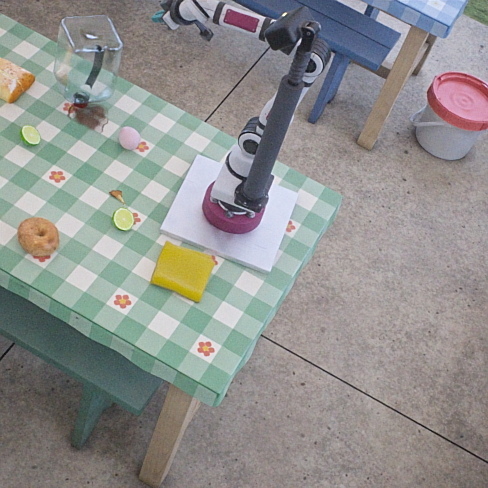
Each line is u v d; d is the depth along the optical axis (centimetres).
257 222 246.8
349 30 370.4
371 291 346.3
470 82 399.8
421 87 430.4
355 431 307.0
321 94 385.1
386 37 373.3
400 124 410.4
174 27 217.1
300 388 312.5
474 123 380.8
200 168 258.2
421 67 431.2
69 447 280.3
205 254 239.9
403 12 338.2
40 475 272.7
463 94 395.1
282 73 413.4
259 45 422.0
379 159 392.9
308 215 259.3
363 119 406.7
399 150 399.4
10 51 272.6
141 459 283.2
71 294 224.7
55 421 284.5
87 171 250.4
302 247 251.3
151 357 220.0
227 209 244.4
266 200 230.0
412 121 397.3
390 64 405.1
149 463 268.3
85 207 242.5
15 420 281.6
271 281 241.5
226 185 231.0
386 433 309.3
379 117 380.7
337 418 308.5
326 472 295.1
